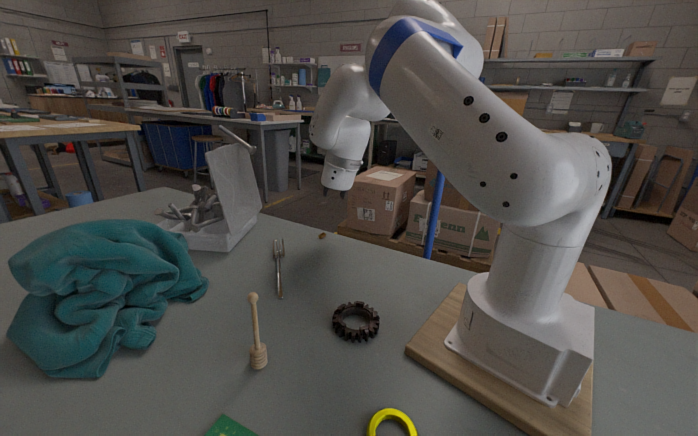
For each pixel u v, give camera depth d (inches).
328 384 13.11
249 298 12.15
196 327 15.91
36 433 10.69
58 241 13.44
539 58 128.45
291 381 13.16
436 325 16.15
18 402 11.69
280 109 199.08
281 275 20.32
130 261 14.91
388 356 14.72
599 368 14.67
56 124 65.65
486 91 8.92
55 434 10.69
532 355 11.95
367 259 23.69
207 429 11.10
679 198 132.58
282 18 193.84
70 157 185.18
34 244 13.75
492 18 132.02
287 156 135.44
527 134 8.17
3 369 13.01
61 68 263.64
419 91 10.11
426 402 12.54
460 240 77.15
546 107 144.13
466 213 74.31
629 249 98.45
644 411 12.65
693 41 115.42
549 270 11.61
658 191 129.36
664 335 17.12
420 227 81.48
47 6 248.07
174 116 132.30
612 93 131.35
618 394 13.36
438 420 11.85
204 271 20.95
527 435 11.47
